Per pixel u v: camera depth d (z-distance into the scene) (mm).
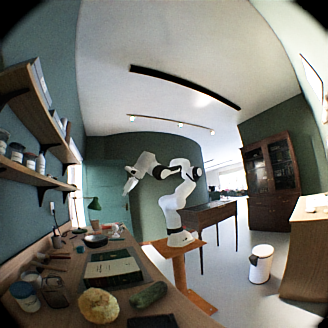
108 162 2539
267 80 1367
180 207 835
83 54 822
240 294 785
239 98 2004
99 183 2379
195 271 1468
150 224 2817
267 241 1680
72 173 3448
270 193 2146
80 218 2094
